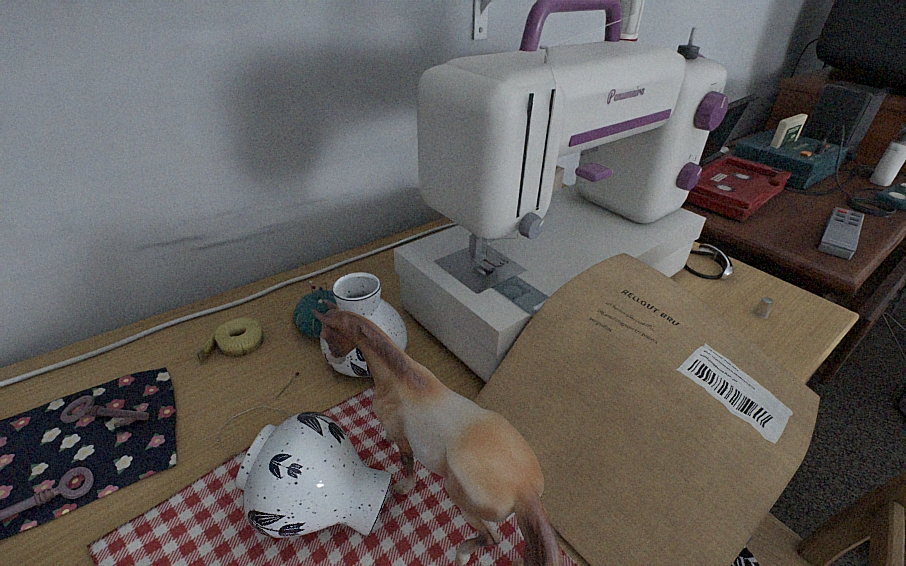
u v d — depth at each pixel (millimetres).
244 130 531
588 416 371
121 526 343
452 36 645
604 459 354
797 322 575
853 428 1393
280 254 634
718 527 309
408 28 599
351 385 465
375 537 345
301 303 508
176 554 330
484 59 383
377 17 567
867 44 1153
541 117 357
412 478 356
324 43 542
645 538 324
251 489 302
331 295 520
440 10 616
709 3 1010
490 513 263
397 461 397
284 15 502
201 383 459
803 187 1004
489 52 698
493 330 413
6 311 468
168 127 483
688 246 610
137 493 367
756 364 393
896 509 524
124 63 437
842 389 1520
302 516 303
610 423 360
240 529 347
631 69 418
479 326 428
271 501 296
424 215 769
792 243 820
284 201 602
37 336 496
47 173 438
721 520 310
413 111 662
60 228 465
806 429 341
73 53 411
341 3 533
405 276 511
